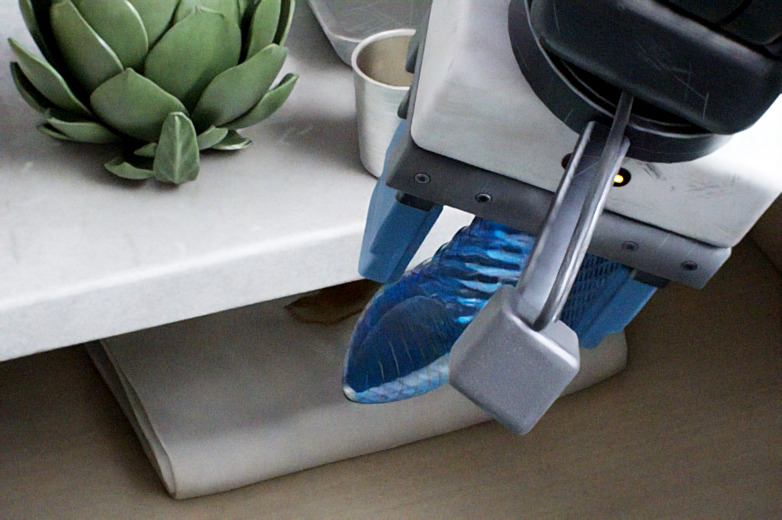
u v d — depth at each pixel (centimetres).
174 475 131.4
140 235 99.5
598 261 66.3
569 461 136.1
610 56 55.3
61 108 105.4
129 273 97.4
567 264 52.9
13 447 136.8
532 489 134.1
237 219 100.5
